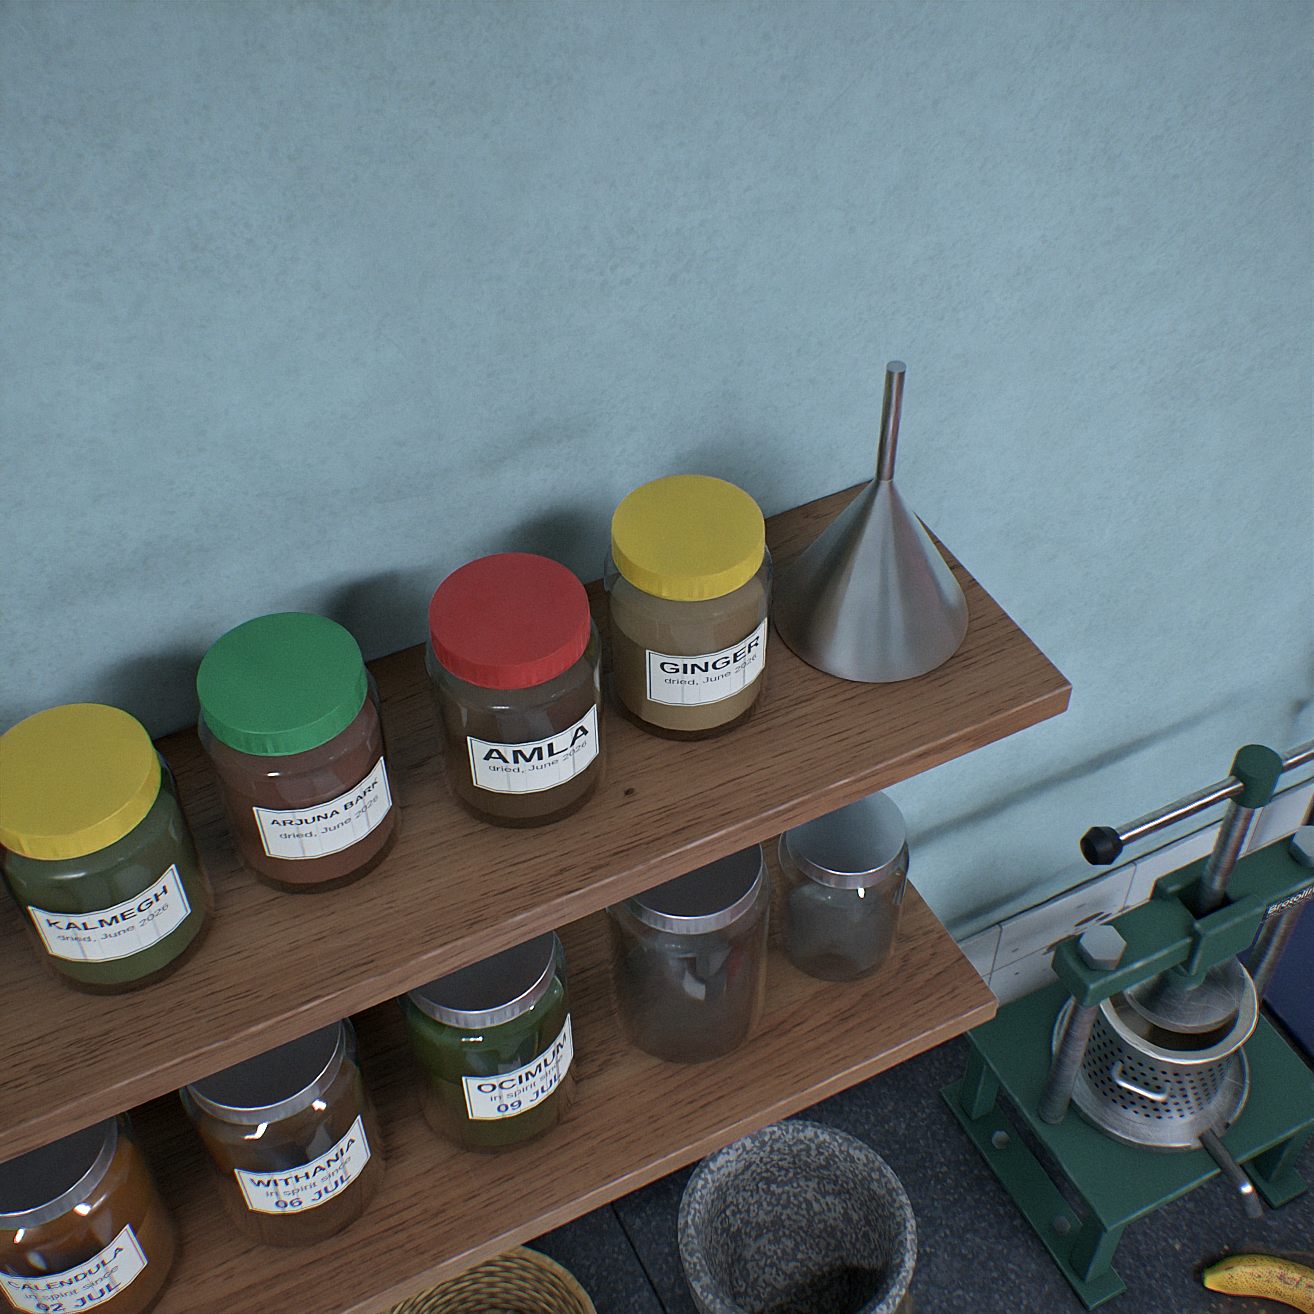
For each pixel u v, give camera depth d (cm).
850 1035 114.2
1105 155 96.8
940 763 92.3
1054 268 101.0
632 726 92.1
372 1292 102.9
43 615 84.0
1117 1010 148.1
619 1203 152.2
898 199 91.8
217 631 89.8
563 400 90.3
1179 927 127.2
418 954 82.4
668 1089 111.7
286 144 73.7
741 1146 141.5
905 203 92.2
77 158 69.9
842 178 89.1
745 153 85.2
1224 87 97.6
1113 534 122.0
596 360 89.5
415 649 96.5
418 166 77.3
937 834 138.6
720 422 96.7
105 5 66.4
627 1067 112.9
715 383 94.5
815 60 83.4
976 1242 148.9
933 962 117.9
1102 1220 136.1
